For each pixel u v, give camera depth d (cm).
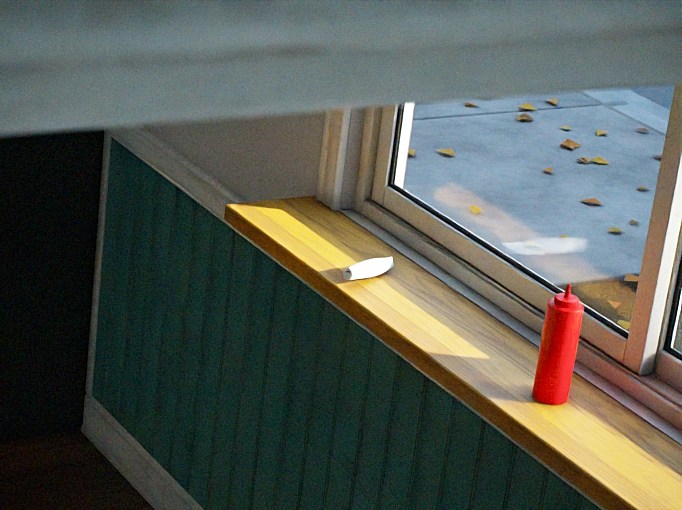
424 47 29.2
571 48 32.8
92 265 461.7
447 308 329.9
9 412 465.1
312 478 385.0
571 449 286.2
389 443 359.5
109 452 465.2
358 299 329.1
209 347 416.5
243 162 397.6
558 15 30.1
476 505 337.7
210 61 29.1
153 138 427.5
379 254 349.2
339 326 370.3
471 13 29.2
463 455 339.5
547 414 296.2
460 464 340.6
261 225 355.8
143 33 26.4
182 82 29.0
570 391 304.8
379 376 360.1
